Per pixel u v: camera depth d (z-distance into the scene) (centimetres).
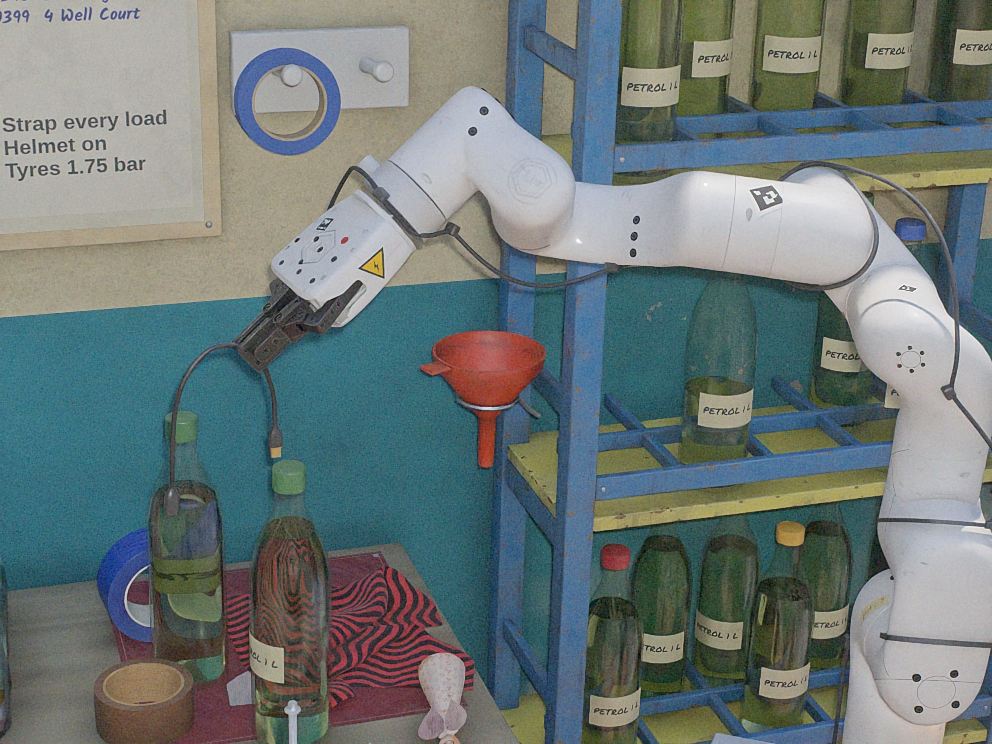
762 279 229.1
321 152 204.4
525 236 158.3
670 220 157.6
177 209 200.2
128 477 211.5
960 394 156.0
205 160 199.2
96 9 189.5
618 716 216.4
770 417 219.1
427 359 218.2
